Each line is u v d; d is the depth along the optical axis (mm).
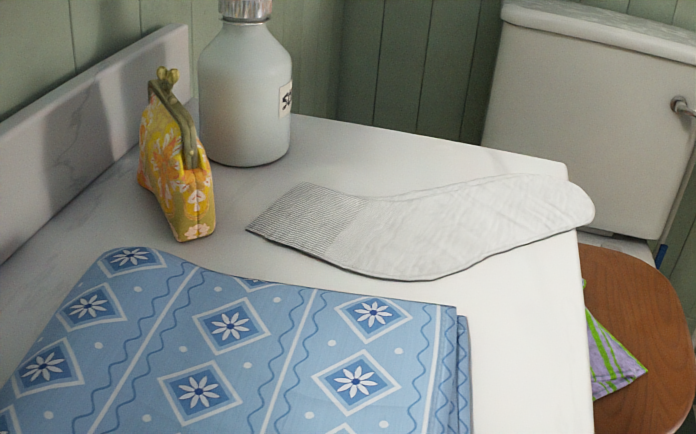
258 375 283
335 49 1210
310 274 362
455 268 373
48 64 386
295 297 333
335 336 305
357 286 356
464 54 1204
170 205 366
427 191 448
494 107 1062
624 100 984
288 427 258
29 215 360
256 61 422
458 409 276
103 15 437
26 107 357
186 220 368
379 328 312
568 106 1018
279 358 292
